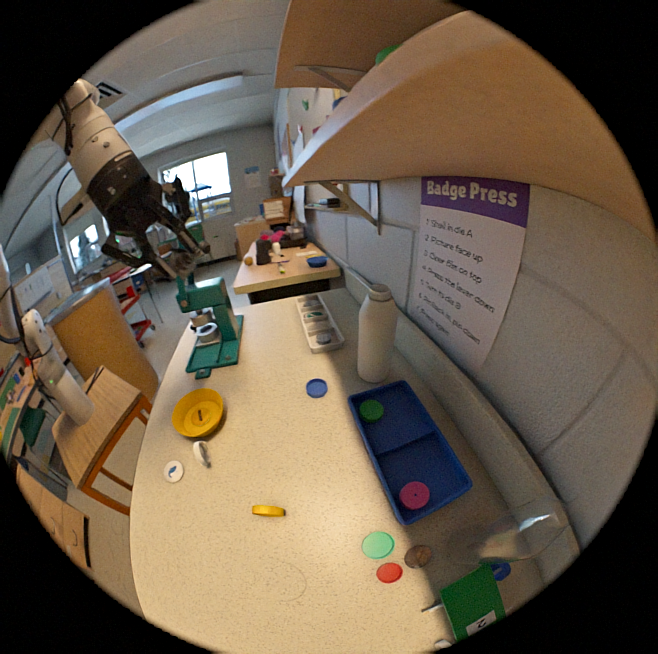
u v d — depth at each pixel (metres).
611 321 0.059
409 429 0.295
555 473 0.101
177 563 0.102
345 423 0.322
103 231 2.859
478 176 0.177
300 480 0.245
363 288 0.596
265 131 3.019
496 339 0.230
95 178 0.088
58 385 0.205
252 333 0.562
